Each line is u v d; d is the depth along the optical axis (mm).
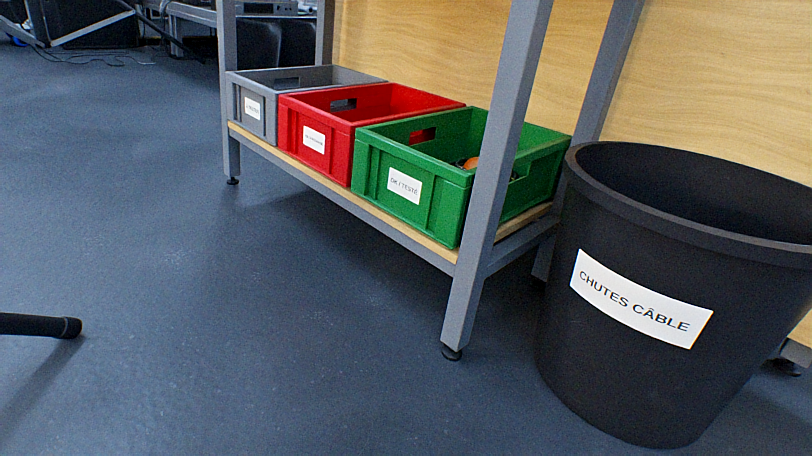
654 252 561
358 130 857
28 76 2423
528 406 739
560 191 941
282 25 2687
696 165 780
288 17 2703
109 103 2098
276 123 1097
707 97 784
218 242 1108
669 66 815
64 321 769
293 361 785
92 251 1030
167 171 1462
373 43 1380
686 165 788
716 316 553
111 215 1182
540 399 754
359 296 963
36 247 1027
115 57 3096
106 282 936
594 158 794
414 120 955
